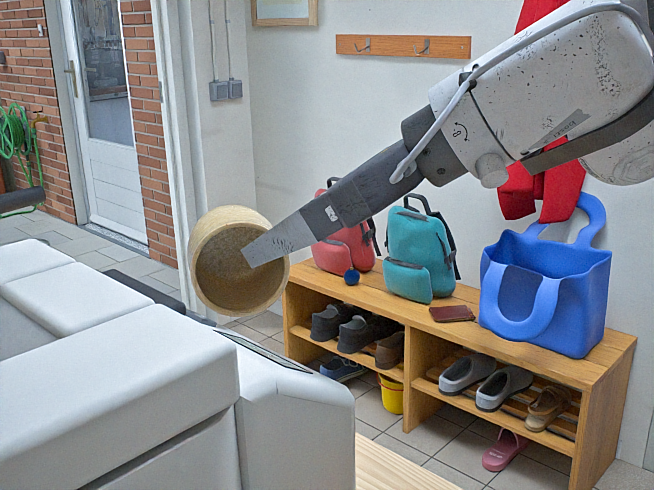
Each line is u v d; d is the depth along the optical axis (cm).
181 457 31.2
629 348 180.0
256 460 36.6
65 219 449.6
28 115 448.4
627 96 39.5
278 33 254.8
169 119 266.6
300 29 246.0
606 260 170.1
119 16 349.6
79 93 405.0
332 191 42.0
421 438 212.9
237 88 265.6
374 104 230.8
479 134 41.6
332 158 252.5
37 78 422.4
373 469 66.5
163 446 30.8
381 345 221.2
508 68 40.3
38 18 400.1
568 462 198.9
